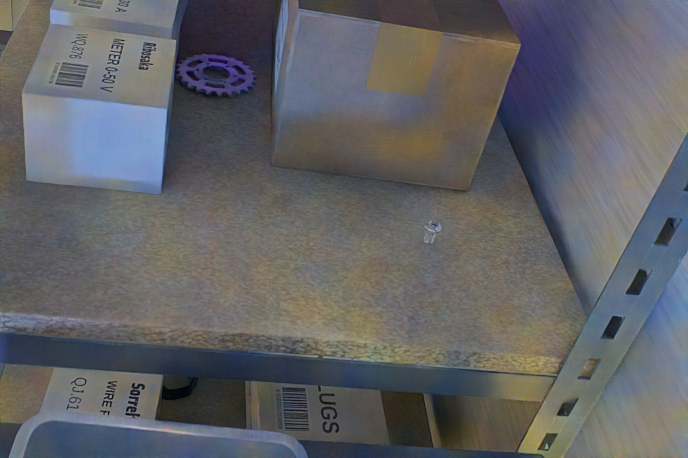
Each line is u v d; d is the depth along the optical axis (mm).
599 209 602
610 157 594
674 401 487
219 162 611
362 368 504
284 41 619
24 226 514
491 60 573
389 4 577
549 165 695
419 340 503
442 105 594
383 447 454
